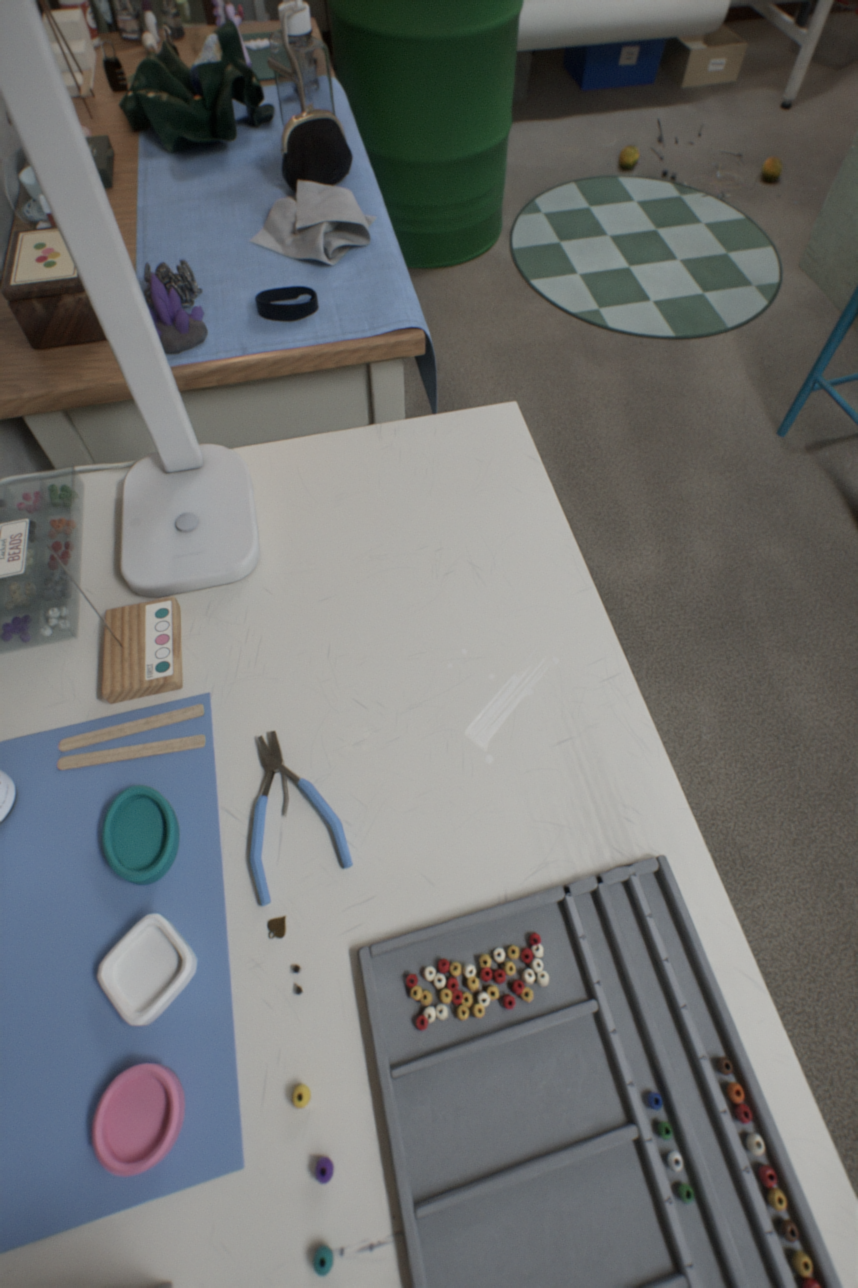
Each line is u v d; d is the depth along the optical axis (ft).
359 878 1.459
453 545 1.951
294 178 2.901
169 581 1.786
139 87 3.211
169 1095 1.208
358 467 2.111
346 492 2.054
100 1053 1.277
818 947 3.713
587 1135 1.217
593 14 8.014
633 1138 1.198
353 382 2.680
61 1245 1.137
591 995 1.336
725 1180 1.187
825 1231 1.163
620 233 7.565
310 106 2.770
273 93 3.529
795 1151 1.221
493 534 1.976
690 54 9.387
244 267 2.676
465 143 6.264
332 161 2.932
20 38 1.145
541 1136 1.215
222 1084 1.254
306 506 2.021
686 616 4.860
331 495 2.046
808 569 5.105
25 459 2.641
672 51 9.735
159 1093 1.232
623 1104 1.243
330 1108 1.243
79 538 1.942
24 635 1.745
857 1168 3.204
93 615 1.804
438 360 6.350
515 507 2.033
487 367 6.307
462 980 1.346
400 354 2.511
